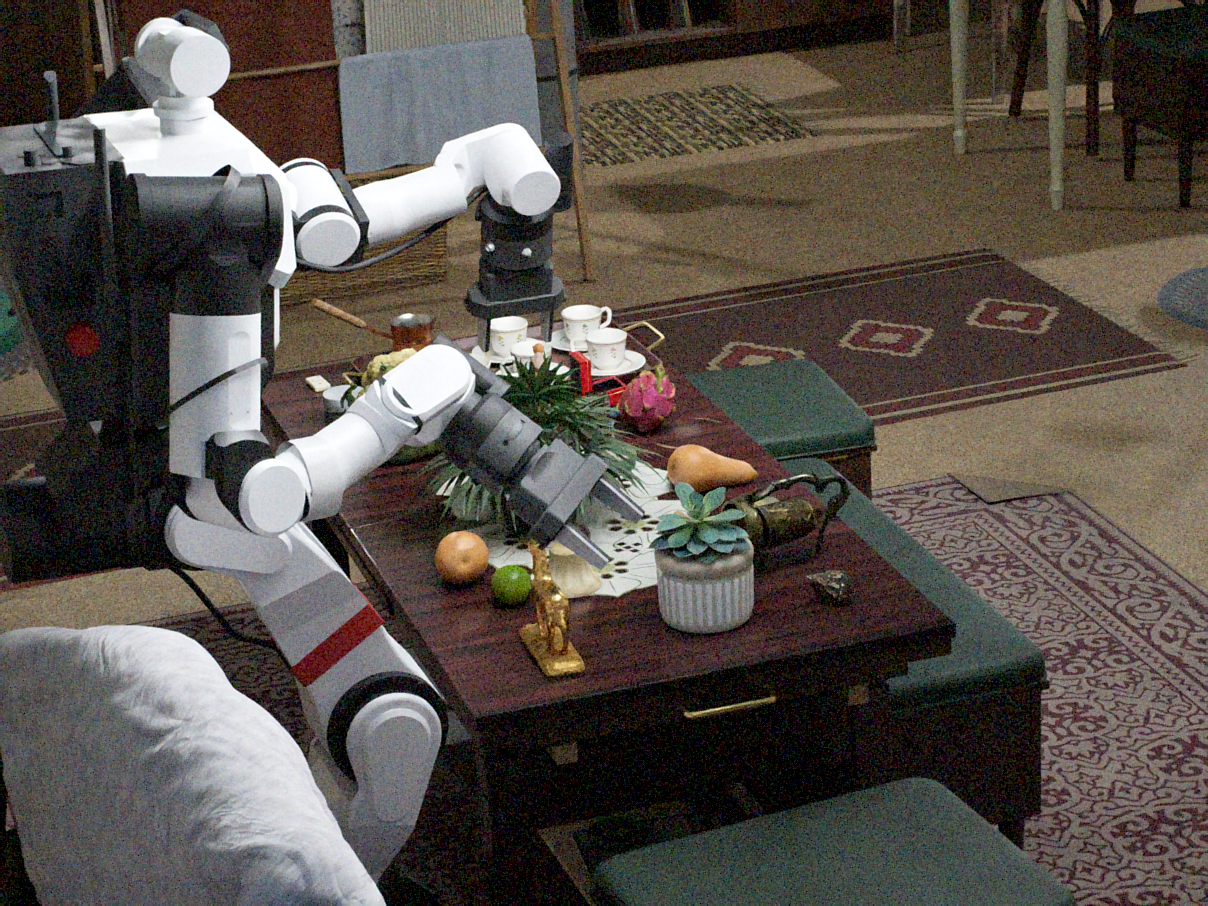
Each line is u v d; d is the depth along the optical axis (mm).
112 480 3137
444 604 3642
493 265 3611
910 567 4105
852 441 4648
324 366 6256
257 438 2921
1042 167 7386
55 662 2874
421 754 3348
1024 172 7353
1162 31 6939
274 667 4876
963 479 5463
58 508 3126
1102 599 4958
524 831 3557
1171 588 4984
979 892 3270
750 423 4656
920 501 5395
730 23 8531
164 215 2855
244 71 6438
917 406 5853
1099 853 4163
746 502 3635
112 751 2748
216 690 2738
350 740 3320
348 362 6272
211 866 2575
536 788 3548
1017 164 7422
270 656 4917
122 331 3049
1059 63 6903
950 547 5193
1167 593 4966
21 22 7837
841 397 4751
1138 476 5469
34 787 2915
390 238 3504
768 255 6828
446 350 3092
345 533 3911
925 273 6633
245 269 2894
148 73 3288
